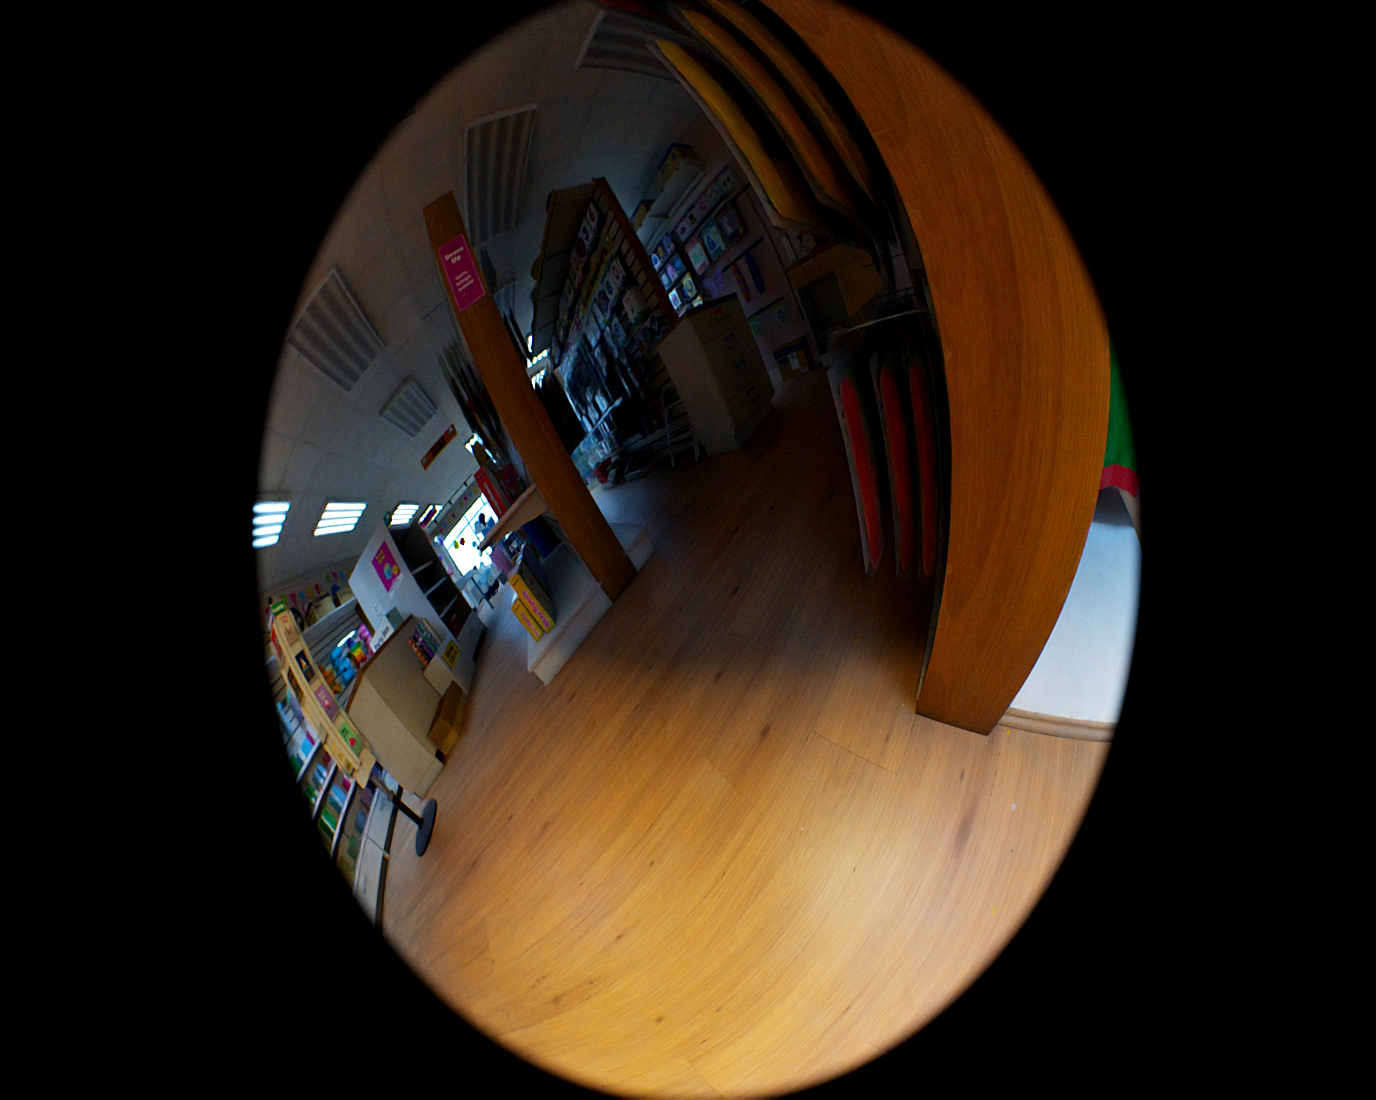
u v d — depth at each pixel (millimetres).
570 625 1111
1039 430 60
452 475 5040
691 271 2764
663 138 1436
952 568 173
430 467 3572
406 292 817
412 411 1952
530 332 3530
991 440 100
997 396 83
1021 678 119
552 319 2779
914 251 159
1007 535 111
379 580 1267
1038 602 91
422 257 741
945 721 258
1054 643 114
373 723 597
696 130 1379
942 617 203
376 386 1073
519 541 5791
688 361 1604
